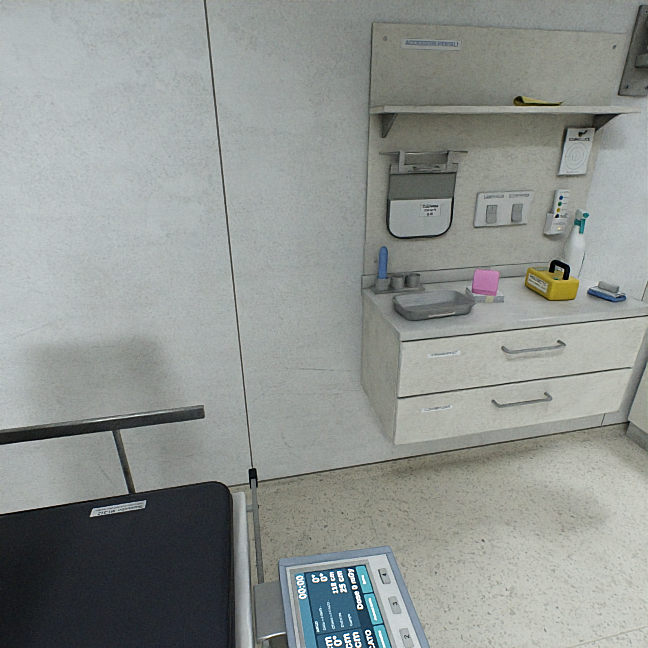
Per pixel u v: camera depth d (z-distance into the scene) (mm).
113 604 564
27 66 1123
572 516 1751
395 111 1220
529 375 1404
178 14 1145
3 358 1417
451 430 1430
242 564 678
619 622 1374
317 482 1923
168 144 1265
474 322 1291
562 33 1357
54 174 1235
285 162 1354
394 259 1553
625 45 1431
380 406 1510
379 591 661
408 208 1458
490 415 1440
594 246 1735
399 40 1268
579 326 1363
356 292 1593
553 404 1483
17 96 1144
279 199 1397
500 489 1885
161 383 1575
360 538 1662
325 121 1330
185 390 1608
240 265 1458
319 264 1517
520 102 1381
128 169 1269
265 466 1838
